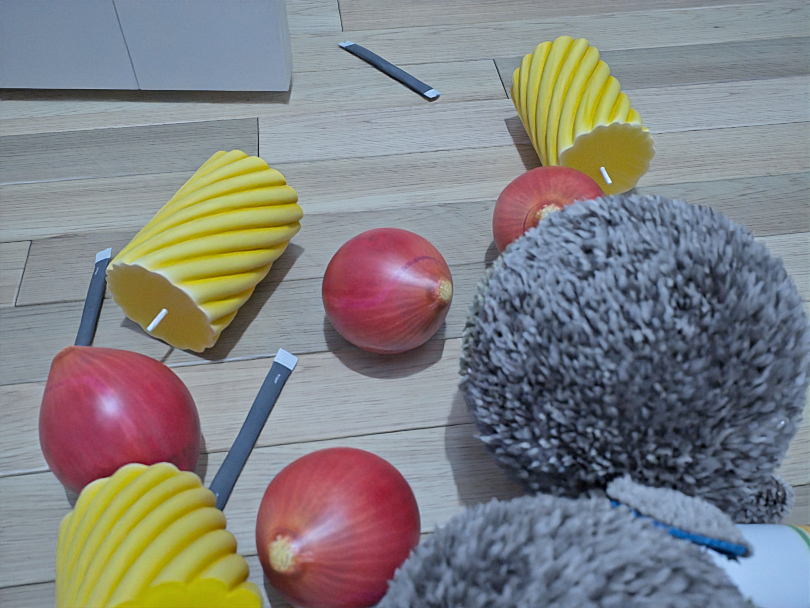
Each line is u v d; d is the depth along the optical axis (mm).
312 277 465
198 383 413
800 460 386
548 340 278
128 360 340
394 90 594
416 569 238
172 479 310
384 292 373
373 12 670
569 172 420
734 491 281
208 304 389
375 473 306
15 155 538
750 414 271
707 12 675
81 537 280
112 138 552
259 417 392
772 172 533
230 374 417
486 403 308
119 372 331
